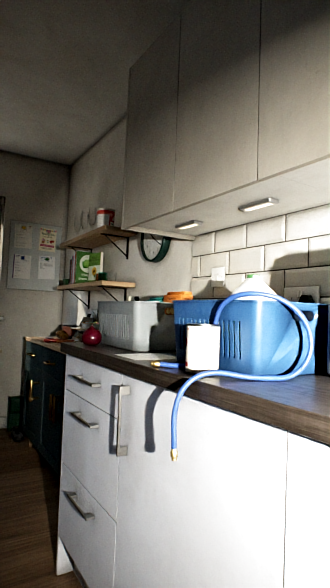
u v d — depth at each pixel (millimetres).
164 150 1431
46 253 3548
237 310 874
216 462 759
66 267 3589
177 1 1677
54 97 2489
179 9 1721
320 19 875
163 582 885
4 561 1576
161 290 2142
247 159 1052
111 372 1192
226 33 1163
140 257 2374
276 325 854
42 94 2458
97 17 1787
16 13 1780
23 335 3430
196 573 788
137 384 1048
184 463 847
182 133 1335
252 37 1064
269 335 844
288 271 1399
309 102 887
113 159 2827
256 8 1058
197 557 788
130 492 1043
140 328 1300
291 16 949
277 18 988
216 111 1181
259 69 1036
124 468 1081
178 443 871
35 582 1462
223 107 1153
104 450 1200
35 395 2657
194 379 787
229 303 897
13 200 3414
